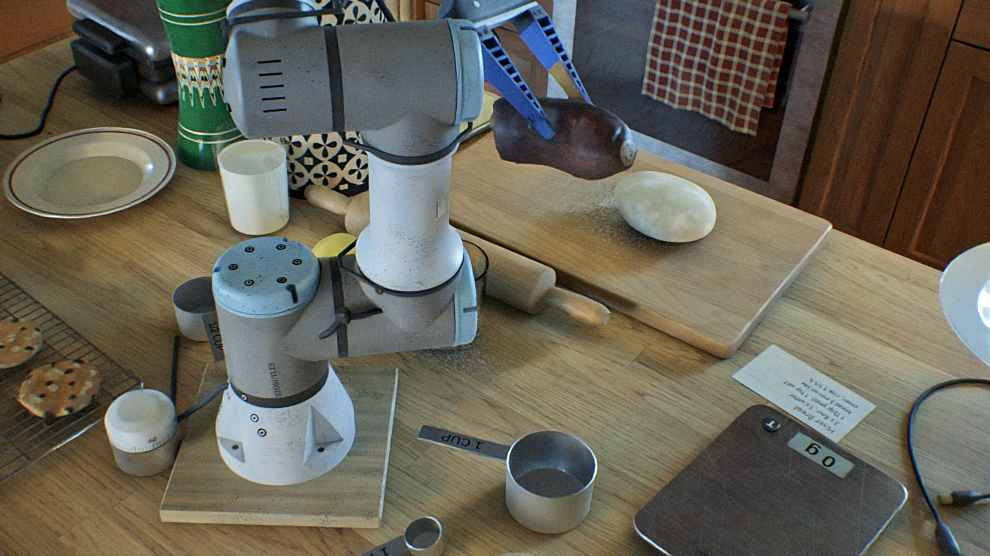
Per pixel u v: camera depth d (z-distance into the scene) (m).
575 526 0.953
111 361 1.085
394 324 0.895
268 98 0.710
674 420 1.064
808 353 1.149
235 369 0.913
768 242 1.269
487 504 0.973
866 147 2.487
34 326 1.102
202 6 1.258
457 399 1.078
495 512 0.967
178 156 1.409
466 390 1.088
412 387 1.089
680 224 1.220
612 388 1.097
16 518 0.945
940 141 2.368
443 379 1.100
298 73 0.710
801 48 2.439
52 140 1.400
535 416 1.063
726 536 0.931
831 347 1.157
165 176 1.342
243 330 0.874
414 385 1.092
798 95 2.503
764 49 2.431
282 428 0.936
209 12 1.267
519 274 1.159
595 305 1.138
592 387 1.097
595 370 1.118
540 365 1.121
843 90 2.450
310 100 0.717
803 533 0.936
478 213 1.298
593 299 1.209
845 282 1.248
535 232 1.270
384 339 0.902
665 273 1.215
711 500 0.962
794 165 2.603
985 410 1.088
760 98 2.495
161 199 1.339
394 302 0.875
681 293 1.188
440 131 0.761
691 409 1.077
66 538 0.930
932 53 2.282
